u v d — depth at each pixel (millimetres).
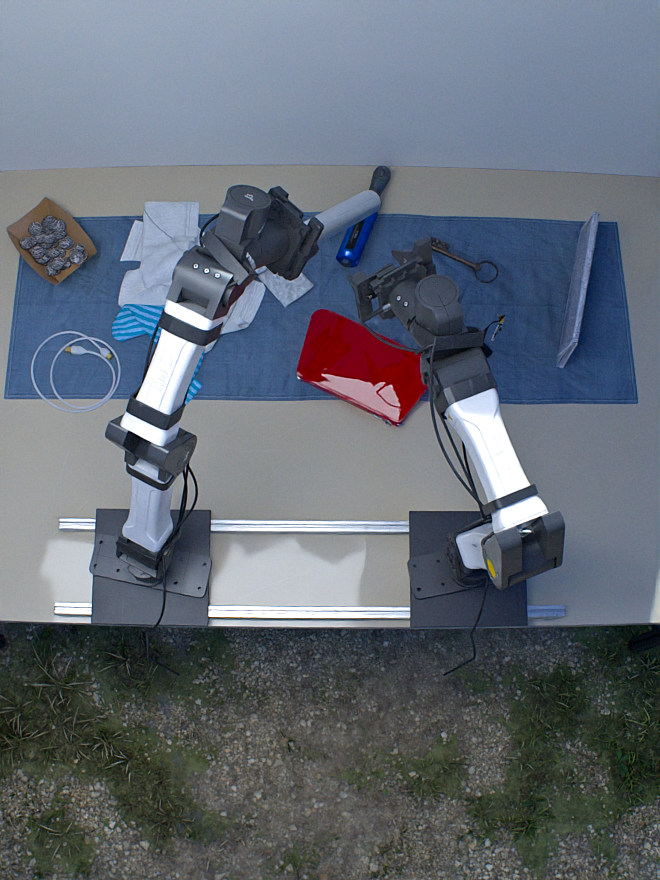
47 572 1767
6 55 1621
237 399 1854
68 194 1965
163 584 1619
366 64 1672
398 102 1778
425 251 1444
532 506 1312
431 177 1982
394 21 1560
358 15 1547
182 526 1766
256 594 1763
